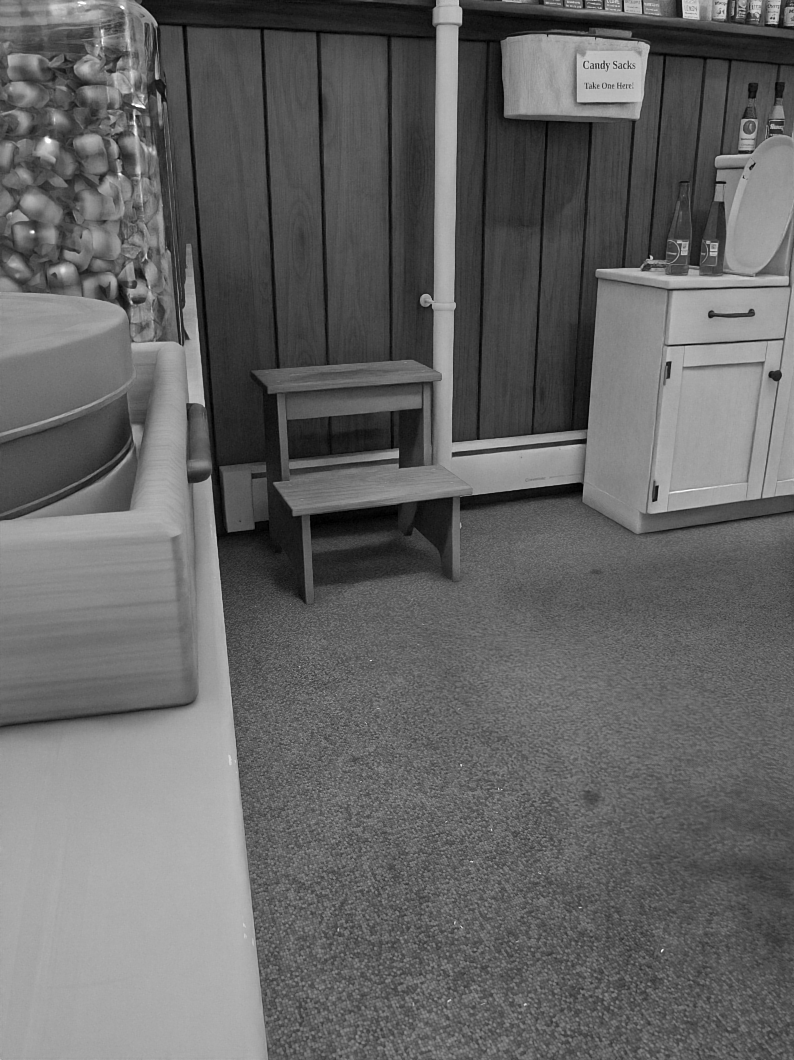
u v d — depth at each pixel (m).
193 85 2.067
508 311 2.546
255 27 2.057
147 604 0.187
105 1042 0.119
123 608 0.186
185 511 0.215
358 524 2.562
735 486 2.487
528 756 1.506
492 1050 0.979
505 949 1.115
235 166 2.161
